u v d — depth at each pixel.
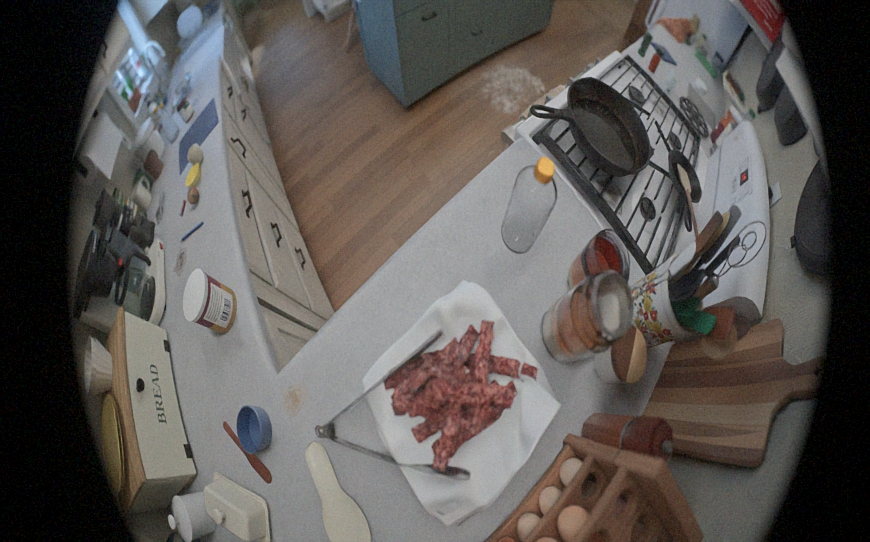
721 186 0.456
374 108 1.882
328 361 0.435
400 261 0.499
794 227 0.162
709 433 0.212
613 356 0.368
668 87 0.720
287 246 1.034
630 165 0.543
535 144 0.596
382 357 0.417
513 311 0.469
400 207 1.590
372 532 0.338
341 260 1.479
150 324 0.353
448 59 1.731
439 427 0.379
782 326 0.148
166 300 0.453
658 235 0.541
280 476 0.357
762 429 0.118
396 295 0.477
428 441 0.383
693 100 0.759
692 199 0.492
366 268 1.464
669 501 0.150
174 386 0.380
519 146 0.592
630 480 0.202
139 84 0.674
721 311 0.200
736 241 0.233
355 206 1.595
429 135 1.778
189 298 0.349
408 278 0.488
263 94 2.064
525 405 0.379
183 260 0.494
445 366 0.398
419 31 1.394
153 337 0.350
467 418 0.372
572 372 0.431
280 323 0.631
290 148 1.780
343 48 2.216
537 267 0.496
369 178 1.663
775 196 0.256
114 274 0.259
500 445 0.376
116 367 0.203
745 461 0.124
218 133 0.653
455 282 0.486
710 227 0.275
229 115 0.858
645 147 0.521
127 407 0.185
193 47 1.072
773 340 0.158
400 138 1.772
